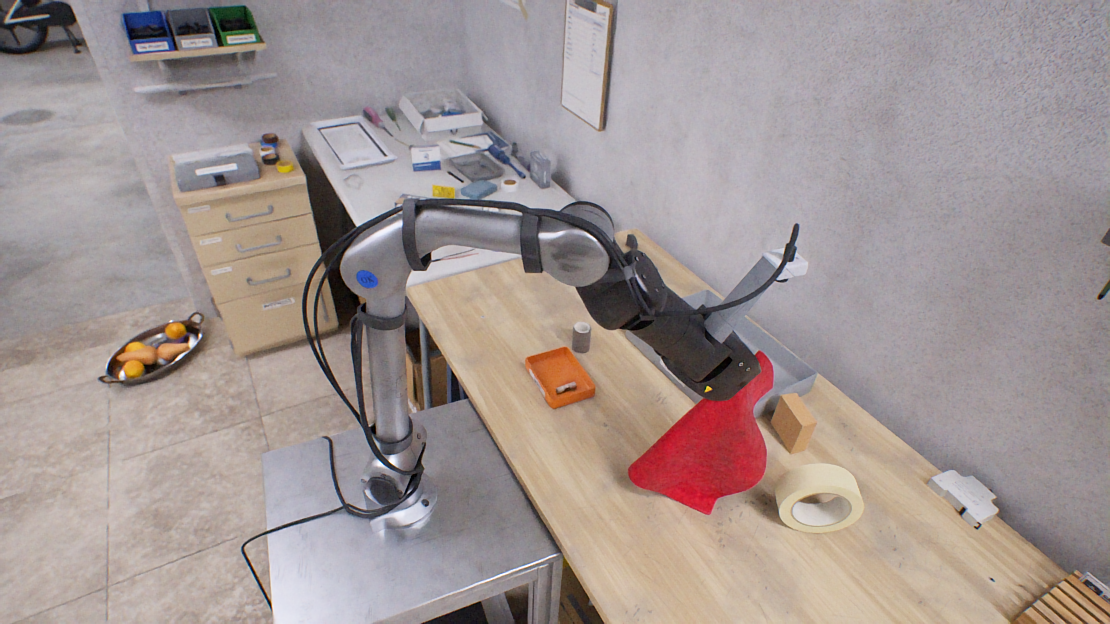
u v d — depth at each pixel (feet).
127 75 6.301
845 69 3.298
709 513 3.041
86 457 6.390
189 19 6.218
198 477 6.244
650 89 4.783
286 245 6.929
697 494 3.102
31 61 16.279
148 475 6.243
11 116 13.348
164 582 5.380
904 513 3.096
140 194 10.820
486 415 3.517
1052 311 2.744
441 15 7.445
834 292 3.770
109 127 13.061
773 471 3.274
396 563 2.899
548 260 1.993
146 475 6.242
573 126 5.967
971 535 3.010
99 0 5.869
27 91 14.553
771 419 3.567
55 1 16.344
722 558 2.869
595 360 3.913
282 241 6.880
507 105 7.152
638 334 2.208
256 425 6.803
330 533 3.009
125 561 5.519
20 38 17.437
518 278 4.597
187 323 7.928
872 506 3.122
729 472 2.879
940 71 2.879
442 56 7.730
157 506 5.967
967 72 2.779
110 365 7.284
